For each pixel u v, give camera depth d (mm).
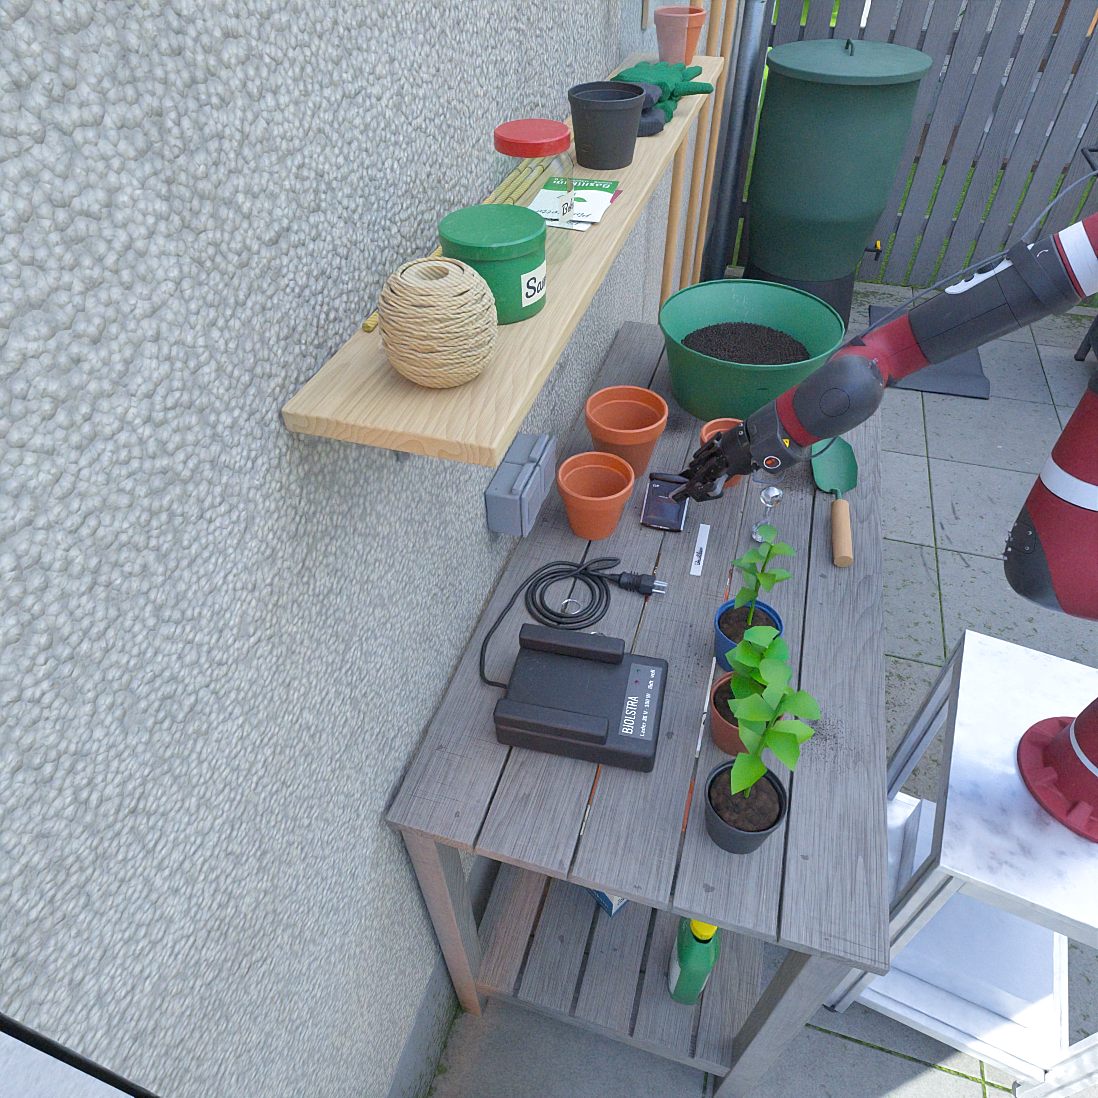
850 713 979
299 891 733
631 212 801
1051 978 1301
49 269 353
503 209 628
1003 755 1133
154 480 443
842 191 2833
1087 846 1032
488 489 1040
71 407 379
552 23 937
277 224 505
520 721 896
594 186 841
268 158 484
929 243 3497
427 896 1079
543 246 613
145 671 467
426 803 898
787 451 1030
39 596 383
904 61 2668
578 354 1422
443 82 692
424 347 513
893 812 1625
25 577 373
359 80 563
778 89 2766
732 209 3297
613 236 755
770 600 1121
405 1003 1160
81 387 382
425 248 722
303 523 609
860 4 2987
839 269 3106
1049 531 924
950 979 1344
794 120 2750
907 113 2729
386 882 969
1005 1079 1406
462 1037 1466
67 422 379
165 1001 556
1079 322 3461
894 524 2500
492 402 543
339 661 719
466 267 523
